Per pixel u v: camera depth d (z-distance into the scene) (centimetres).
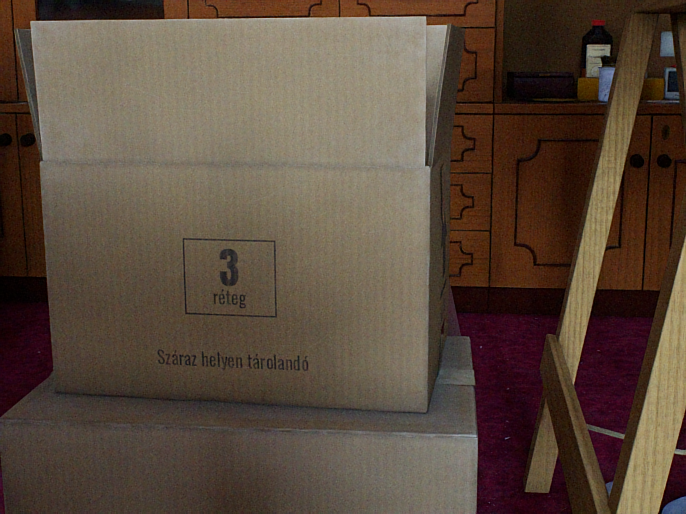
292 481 90.1
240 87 88.5
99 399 96.8
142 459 91.1
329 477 89.7
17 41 92.3
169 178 91.7
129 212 92.9
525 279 231.7
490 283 232.9
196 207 91.7
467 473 88.4
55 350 97.4
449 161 111.0
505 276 232.1
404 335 91.0
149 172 91.9
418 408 92.3
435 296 94.4
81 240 94.4
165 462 91.0
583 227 134.3
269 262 91.4
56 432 91.6
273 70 87.6
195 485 91.0
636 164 220.4
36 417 92.2
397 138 87.4
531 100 230.7
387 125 87.2
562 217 227.7
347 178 88.9
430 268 90.0
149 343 95.2
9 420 91.8
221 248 91.9
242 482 90.5
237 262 91.9
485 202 229.1
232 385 94.8
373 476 89.3
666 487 144.1
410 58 85.4
